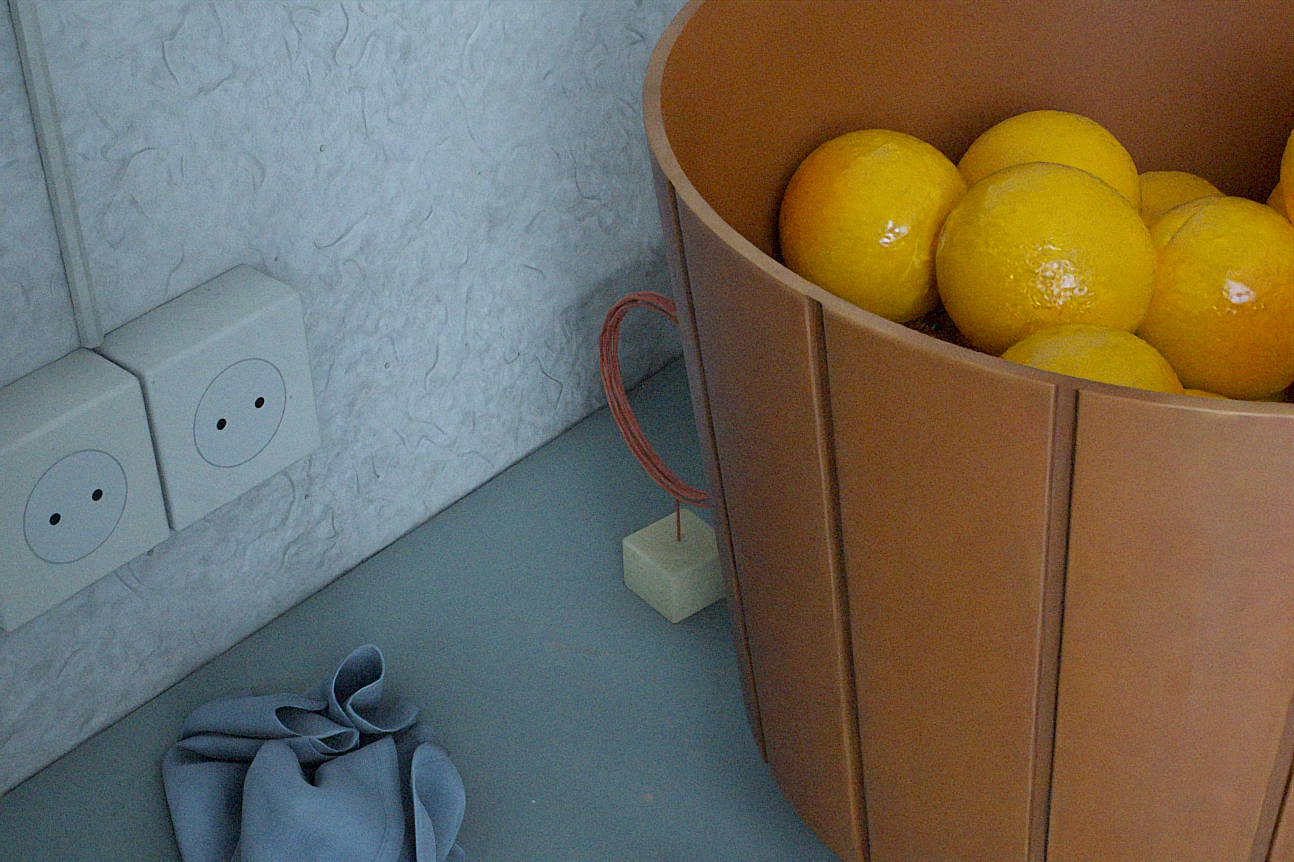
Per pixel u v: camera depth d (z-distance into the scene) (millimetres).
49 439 859
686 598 1038
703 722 986
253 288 936
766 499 731
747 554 773
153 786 963
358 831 874
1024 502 636
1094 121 891
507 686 1010
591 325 1165
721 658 1022
